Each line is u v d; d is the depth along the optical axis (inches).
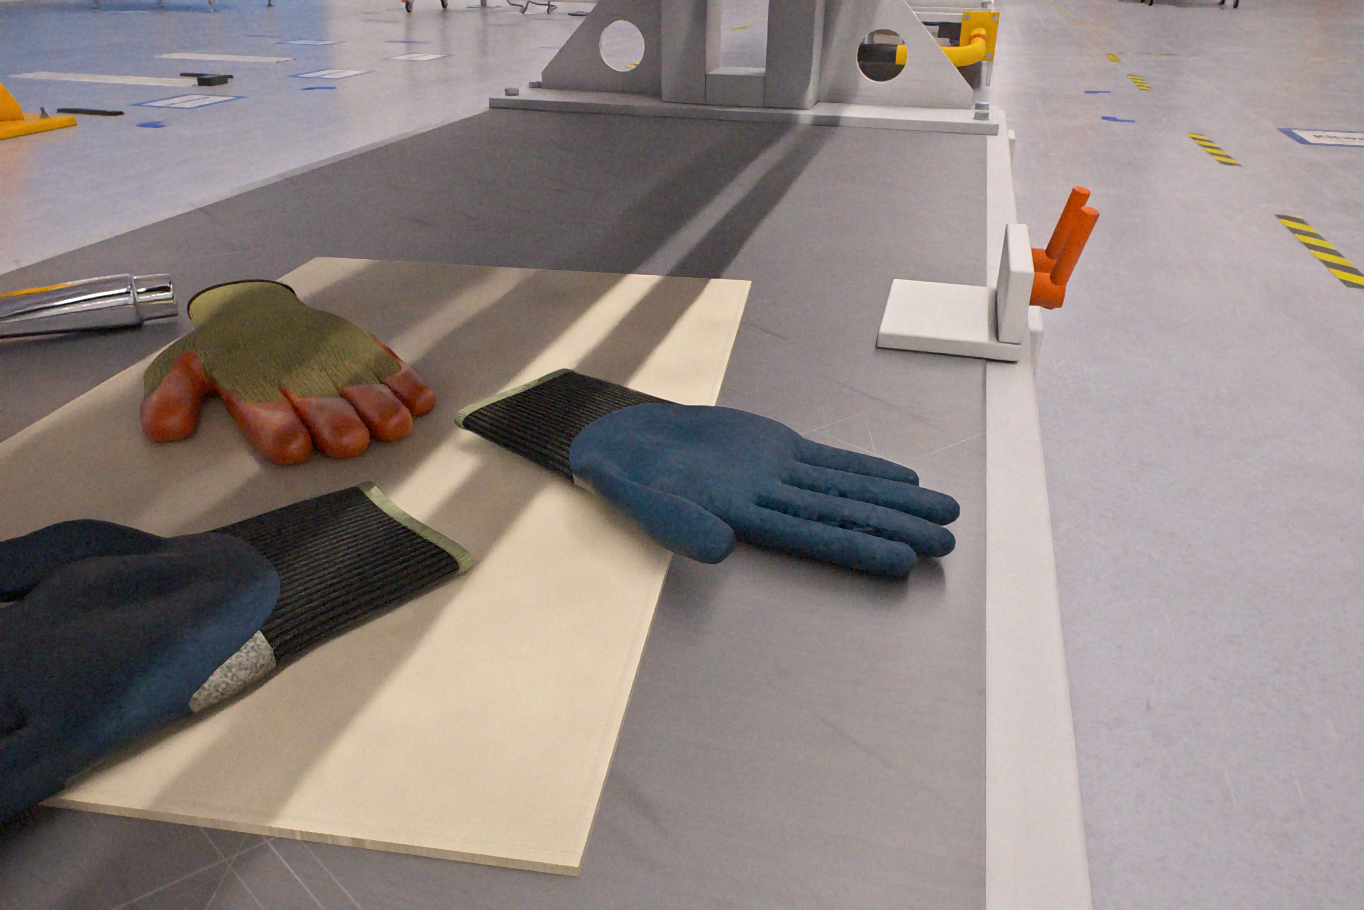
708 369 24.17
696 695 14.00
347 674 14.06
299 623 14.22
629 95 63.20
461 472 19.39
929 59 58.91
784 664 14.62
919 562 17.06
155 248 33.44
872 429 21.68
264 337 22.35
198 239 34.48
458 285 29.75
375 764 12.54
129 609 14.00
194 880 11.17
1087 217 23.77
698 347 25.46
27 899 10.93
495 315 27.43
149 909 10.83
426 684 13.89
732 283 30.22
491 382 23.31
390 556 15.63
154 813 11.86
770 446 18.91
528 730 13.11
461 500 18.43
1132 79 166.96
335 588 14.85
